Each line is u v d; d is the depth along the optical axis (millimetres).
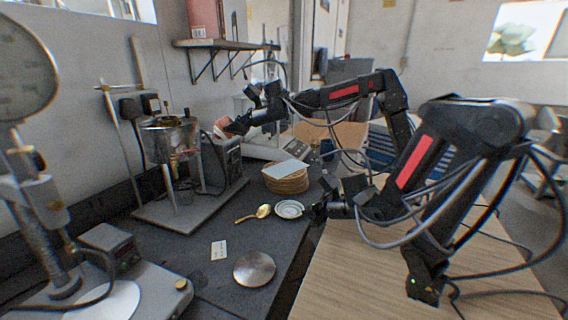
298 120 2487
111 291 447
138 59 749
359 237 620
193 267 557
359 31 4340
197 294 492
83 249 455
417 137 384
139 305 425
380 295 467
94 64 650
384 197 465
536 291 464
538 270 1541
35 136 559
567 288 1419
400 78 4362
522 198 2337
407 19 3993
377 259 551
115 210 740
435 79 4154
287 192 846
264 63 2585
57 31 567
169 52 870
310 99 639
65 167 625
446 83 4112
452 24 3787
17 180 303
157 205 765
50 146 588
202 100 1074
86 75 637
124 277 480
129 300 430
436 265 453
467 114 307
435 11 3810
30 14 520
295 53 2233
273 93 640
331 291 476
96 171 698
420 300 452
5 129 285
